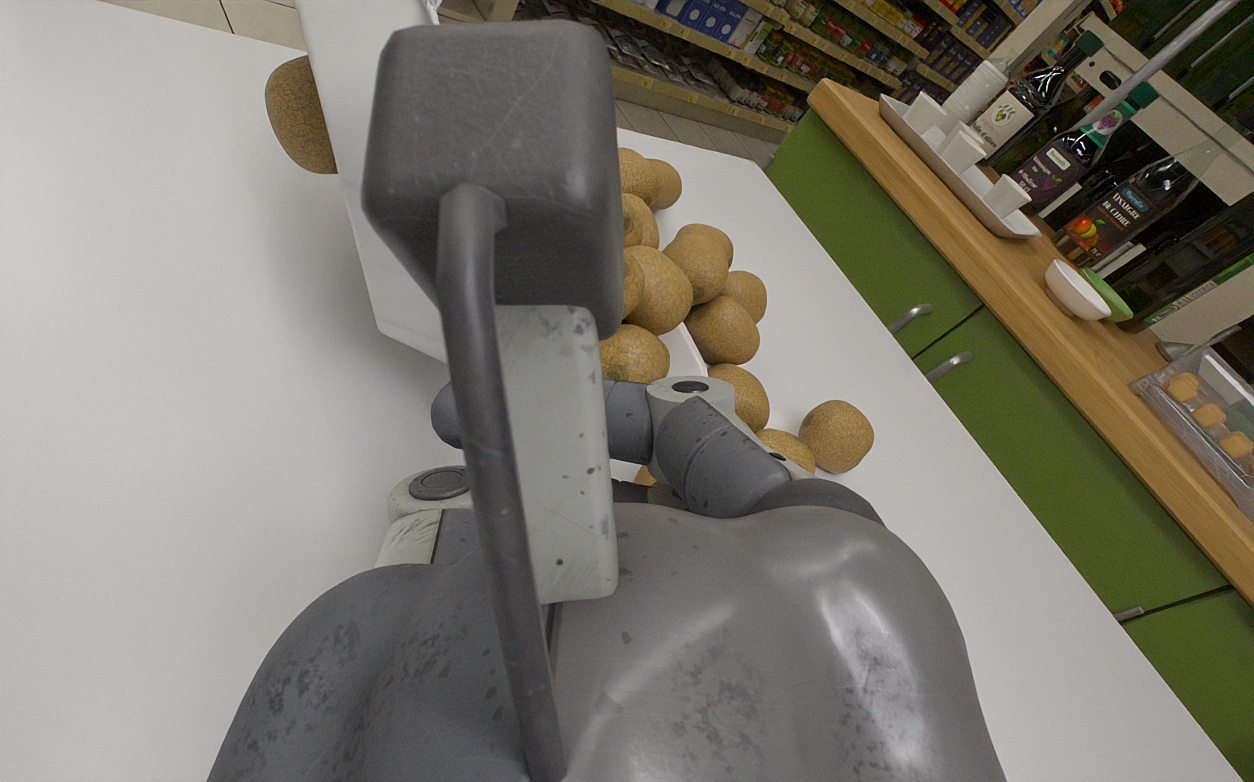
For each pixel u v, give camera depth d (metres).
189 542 0.204
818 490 0.102
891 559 0.080
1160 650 0.615
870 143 0.736
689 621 0.062
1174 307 0.803
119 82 0.301
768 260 0.592
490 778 0.051
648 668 0.057
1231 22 0.925
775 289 0.562
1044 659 0.438
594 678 0.056
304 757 0.071
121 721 0.171
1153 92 0.864
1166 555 0.601
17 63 0.277
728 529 0.083
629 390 0.159
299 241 0.303
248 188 0.305
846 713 0.070
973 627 0.415
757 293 0.443
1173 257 0.783
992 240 0.723
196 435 0.225
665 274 0.300
